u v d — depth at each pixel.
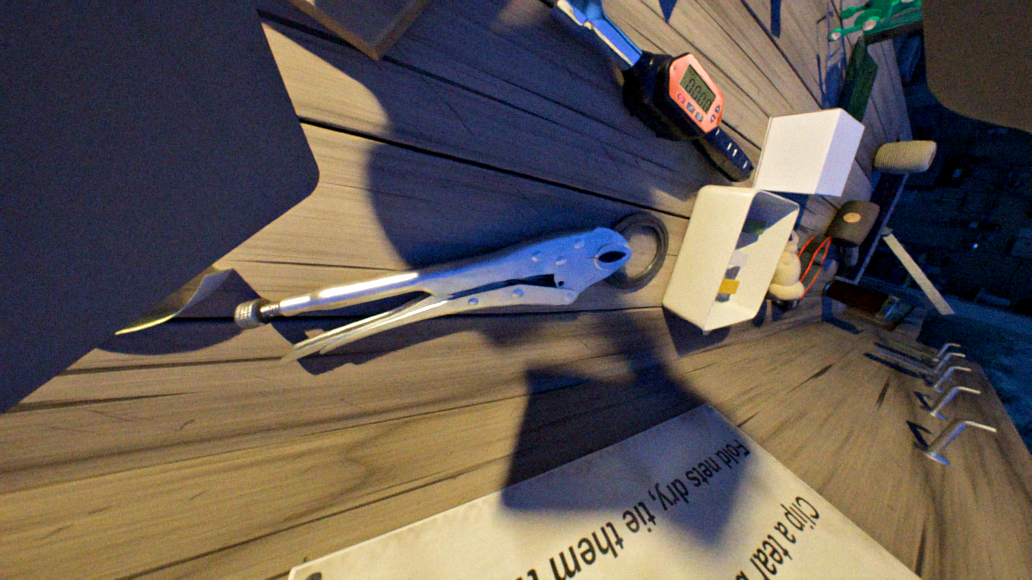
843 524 0.158
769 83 0.269
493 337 0.192
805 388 0.332
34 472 0.096
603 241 0.191
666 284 0.278
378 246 0.139
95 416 0.101
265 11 0.094
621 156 0.200
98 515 0.094
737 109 0.254
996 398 0.424
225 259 0.110
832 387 0.349
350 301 0.125
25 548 0.082
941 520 0.175
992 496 0.205
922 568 0.141
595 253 0.190
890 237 1.052
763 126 0.286
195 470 0.117
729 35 0.220
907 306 2.171
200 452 0.123
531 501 0.139
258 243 0.114
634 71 0.157
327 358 0.141
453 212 0.154
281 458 0.132
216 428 0.124
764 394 0.300
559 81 0.161
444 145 0.141
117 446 0.107
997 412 0.370
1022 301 2.417
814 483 0.189
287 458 0.133
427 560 0.106
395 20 0.103
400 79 0.123
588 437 0.194
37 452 0.095
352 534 0.110
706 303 0.233
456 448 0.163
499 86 0.145
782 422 0.255
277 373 0.131
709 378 0.312
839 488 0.188
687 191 0.250
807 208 0.420
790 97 0.298
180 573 0.087
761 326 0.475
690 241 0.256
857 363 0.457
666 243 0.246
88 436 0.101
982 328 2.881
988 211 2.950
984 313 2.057
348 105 0.116
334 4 0.092
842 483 0.193
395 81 0.122
